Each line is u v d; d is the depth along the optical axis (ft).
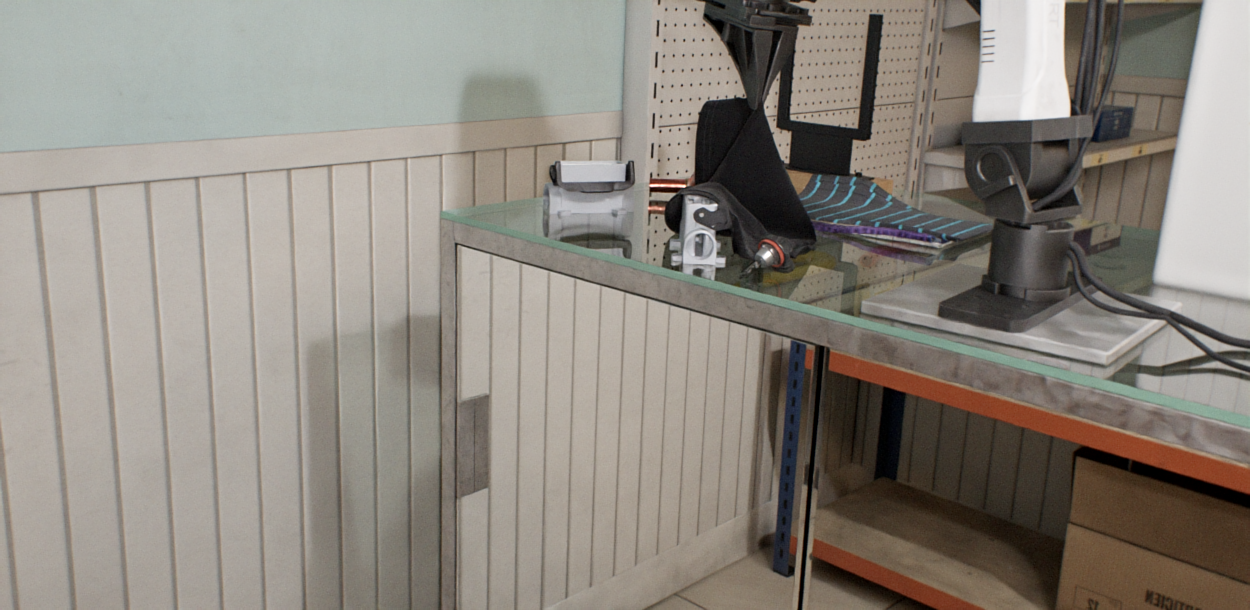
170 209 4.821
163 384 4.970
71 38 4.412
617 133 6.580
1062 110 3.185
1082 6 10.189
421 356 5.933
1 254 4.403
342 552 5.853
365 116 5.387
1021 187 3.117
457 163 5.831
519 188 6.166
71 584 4.883
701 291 3.587
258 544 5.481
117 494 4.935
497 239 4.206
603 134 6.501
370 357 5.705
